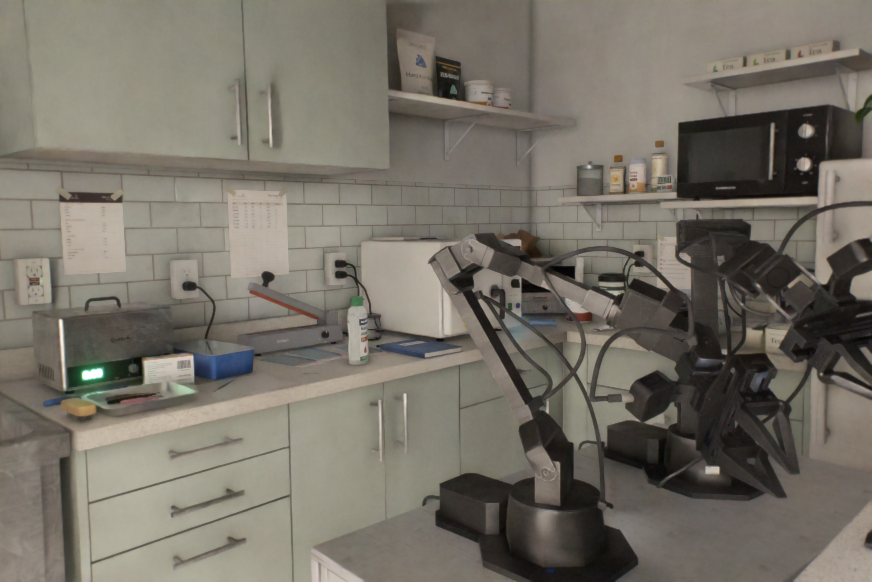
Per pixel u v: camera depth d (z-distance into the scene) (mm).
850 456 1880
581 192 2984
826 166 1867
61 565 1382
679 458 1208
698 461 1164
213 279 2198
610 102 3009
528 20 3245
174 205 2097
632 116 2943
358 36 2147
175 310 2117
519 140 3239
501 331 2506
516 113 2808
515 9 3174
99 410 1486
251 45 1893
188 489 1558
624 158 2982
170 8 1733
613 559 927
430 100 2464
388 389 1965
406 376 1958
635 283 885
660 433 1318
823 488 1191
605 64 3013
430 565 933
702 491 1155
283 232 2368
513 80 3193
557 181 3224
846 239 1847
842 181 1844
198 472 1577
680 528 1039
